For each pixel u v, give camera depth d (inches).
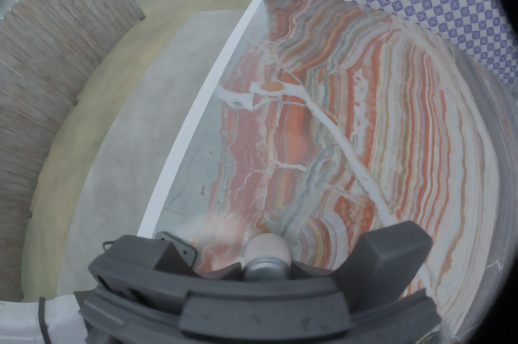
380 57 9.81
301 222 7.90
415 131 7.33
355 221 7.06
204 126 11.43
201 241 8.82
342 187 7.90
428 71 8.02
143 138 57.09
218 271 3.41
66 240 51.31
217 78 12.90
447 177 5.51
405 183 6.69
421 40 9.05
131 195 50.26
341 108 9.41
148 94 65.01
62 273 45.97
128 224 46.89
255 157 9.80
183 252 8.44
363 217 6.99
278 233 8.01
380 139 8.04
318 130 9.36
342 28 11.80
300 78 10.92
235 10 74.65
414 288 4.14
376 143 8.05
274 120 10.31
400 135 7.65
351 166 8.12
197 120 11.90
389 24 10.73
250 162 9.77
